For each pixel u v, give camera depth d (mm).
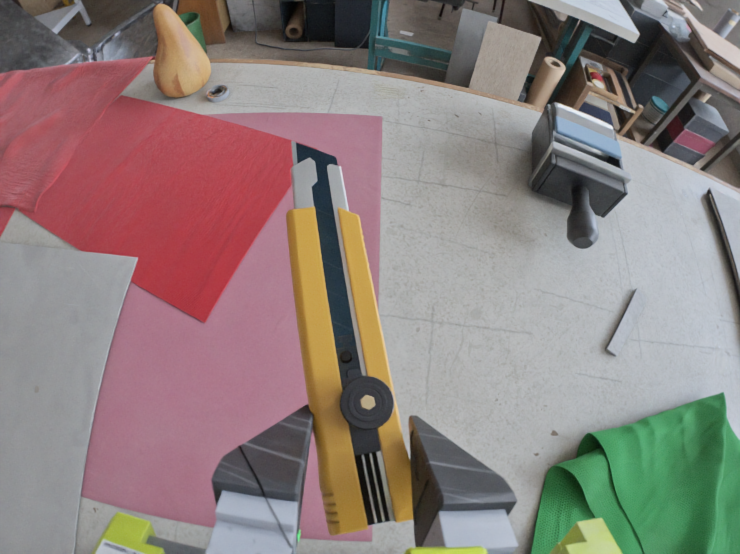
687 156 1321
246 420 267
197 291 304
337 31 1792
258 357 288
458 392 289
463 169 383
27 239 312
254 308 304
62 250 307
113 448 245
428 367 296
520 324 317
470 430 278
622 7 1056
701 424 267
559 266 345
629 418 287
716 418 264
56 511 212
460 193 369
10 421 234
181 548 83
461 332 310
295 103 409
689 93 999
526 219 364
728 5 1552
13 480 214
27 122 387
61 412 246
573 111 356
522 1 2478
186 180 351
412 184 369
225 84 420
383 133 396
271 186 353
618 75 1274
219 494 91
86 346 272
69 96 410
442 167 382
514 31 1130
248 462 100
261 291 311
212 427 262
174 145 370
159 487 238
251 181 354
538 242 354
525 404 288
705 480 246
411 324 310
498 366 300
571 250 354
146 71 433
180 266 312
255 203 344
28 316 276
